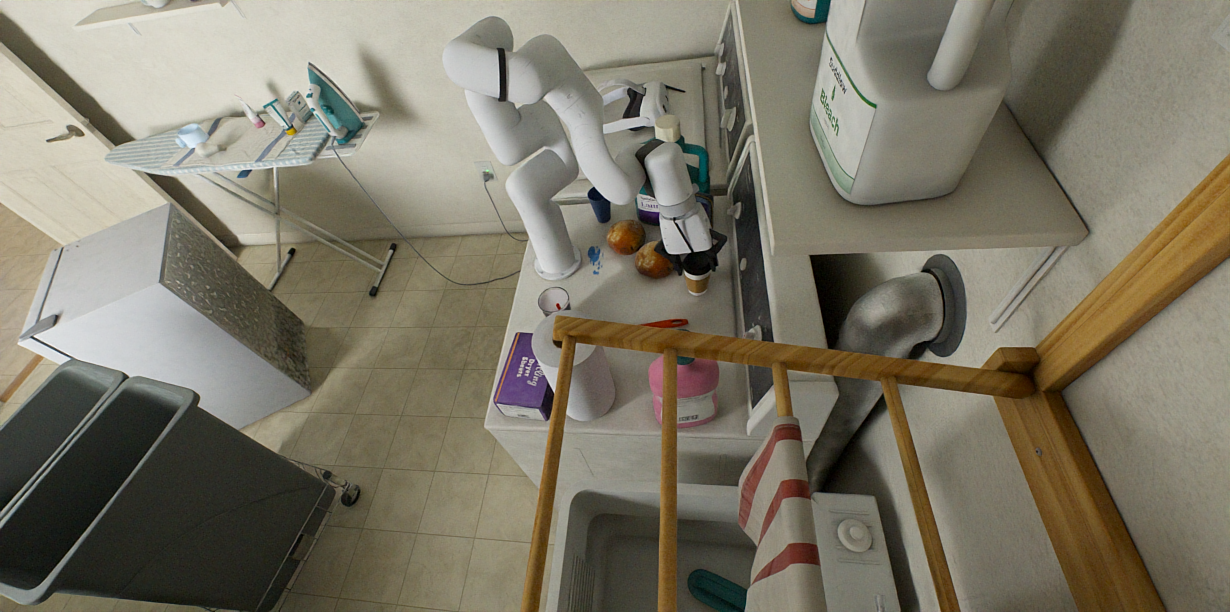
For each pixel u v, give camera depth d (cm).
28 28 209.3
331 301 269.8
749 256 110.8
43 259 343.2
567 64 89.5
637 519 113.4
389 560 184.0
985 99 41.3
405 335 246.6
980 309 63.0
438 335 243.0
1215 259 33.8
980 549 64.1
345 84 214.6
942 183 48.3
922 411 79.7
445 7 184.3
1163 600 38.9
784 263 98.4
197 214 295.1
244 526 153.9
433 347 239.1
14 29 210.4
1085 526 44.2
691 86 169.4
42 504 125.9
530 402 102.9
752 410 97.0
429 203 267.1
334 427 222.2
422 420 216.5
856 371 50.3
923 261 78.3
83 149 238.5
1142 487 40.6
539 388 104.5
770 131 61.0
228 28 199.9
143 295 168.3
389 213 276.7
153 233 185.5
